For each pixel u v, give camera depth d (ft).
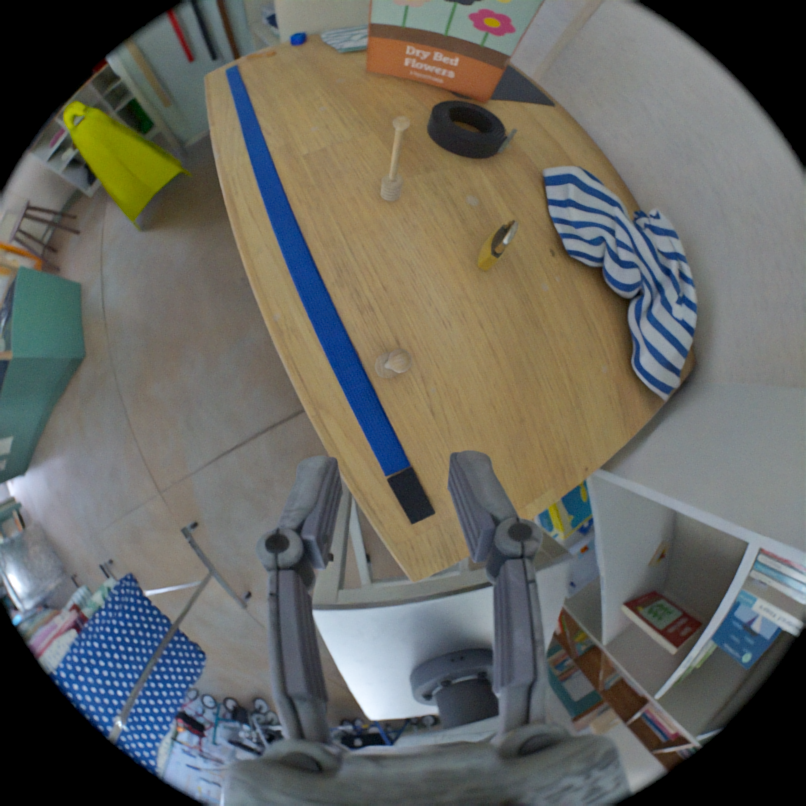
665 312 0.756
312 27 0.526
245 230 0.732
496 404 0.884
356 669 1.020
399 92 0.746
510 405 0.892
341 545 1.554
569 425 0.932
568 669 3.567
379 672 1.040
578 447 0.946
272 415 3.283
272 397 3.270
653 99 0.340
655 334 0.802
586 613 2.142
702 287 0.838
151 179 2.049
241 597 3.154
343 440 0.827
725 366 0.854
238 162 0.691
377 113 0.749
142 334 2.876
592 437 0.954
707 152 0.314
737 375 0.774
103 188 2.141
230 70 0.544
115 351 2.781
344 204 0.774
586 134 0.887
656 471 0.850
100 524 2.777
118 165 1.229
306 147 0.729
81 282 2.409
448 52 0.509
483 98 0.758
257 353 3.205
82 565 2.549
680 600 1.360
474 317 0.857
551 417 0.918
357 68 0.695
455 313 0.848
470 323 0.856
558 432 0.927
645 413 1.000
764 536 0.214
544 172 0.813
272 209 0.736
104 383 2.764
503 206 0.847
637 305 0.834
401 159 0.784
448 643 1.074
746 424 0.571
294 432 3.335
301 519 0.212
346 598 1.077
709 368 0.987
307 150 0.731
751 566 0.246
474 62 0.538
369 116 0.746
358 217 0.785
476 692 0.832
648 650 1.142
